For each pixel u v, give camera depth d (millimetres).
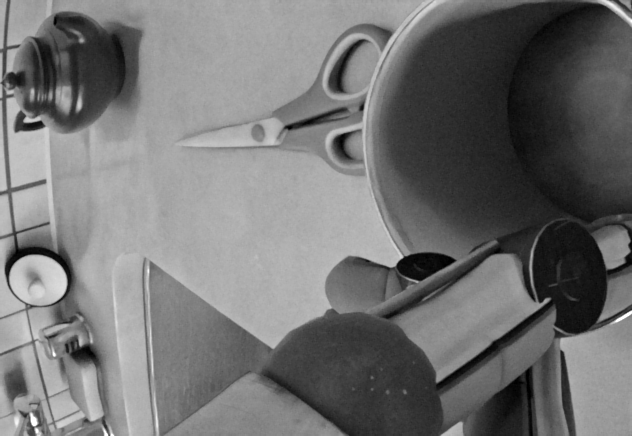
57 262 593
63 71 370
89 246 558
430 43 140
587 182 215
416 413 54
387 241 296
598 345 229
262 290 378
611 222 85
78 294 620
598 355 229
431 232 155
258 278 377
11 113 522
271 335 385
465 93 186
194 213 408
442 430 60
